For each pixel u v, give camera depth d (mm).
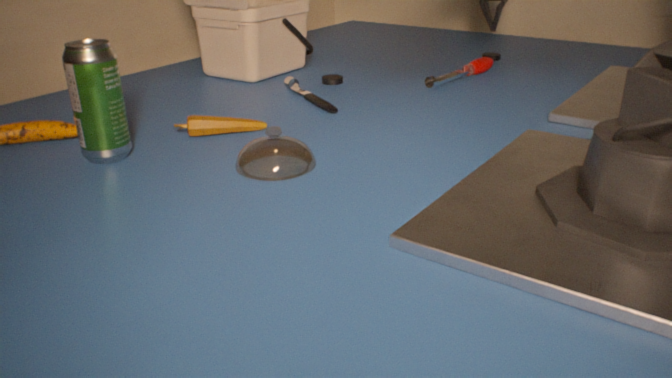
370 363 442
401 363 441
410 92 1115
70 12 1317
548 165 743
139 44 1473
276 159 817
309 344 462
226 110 1030
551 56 1375
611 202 584
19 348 464
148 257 585
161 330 481
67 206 693
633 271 521
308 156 826
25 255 593
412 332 474
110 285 542
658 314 465
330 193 714
